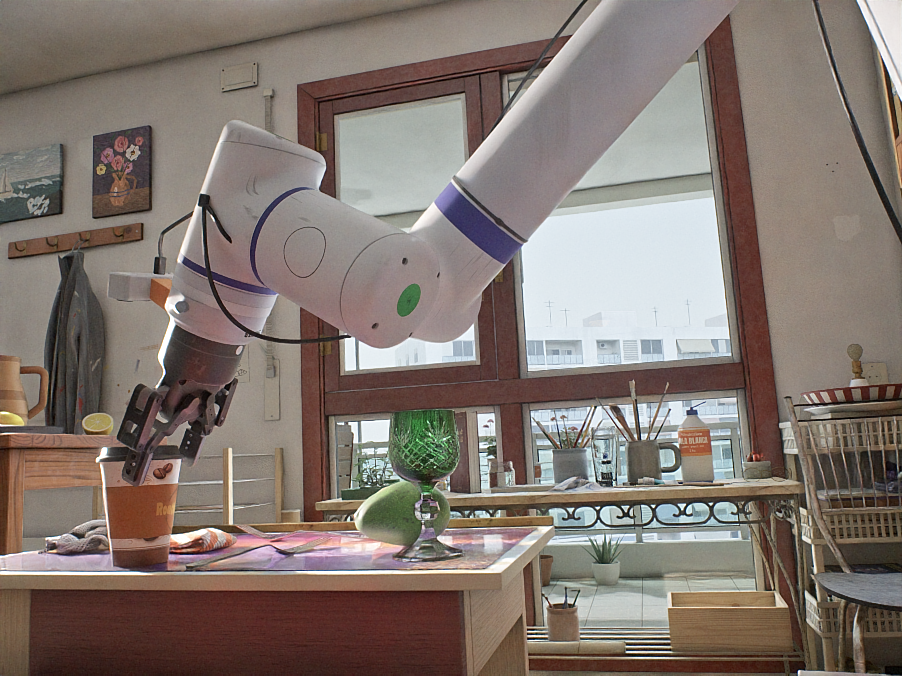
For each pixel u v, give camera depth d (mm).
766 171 2353
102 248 2951
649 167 4466
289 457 2621
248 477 2649
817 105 2342
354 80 2758
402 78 2709
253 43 2911
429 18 2732
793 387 2242
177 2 2639
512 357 2470
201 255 664
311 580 626
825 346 2236
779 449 2215
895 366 2179
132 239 2902
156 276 731
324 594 638
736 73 2408
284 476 2615
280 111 2834
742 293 2306
